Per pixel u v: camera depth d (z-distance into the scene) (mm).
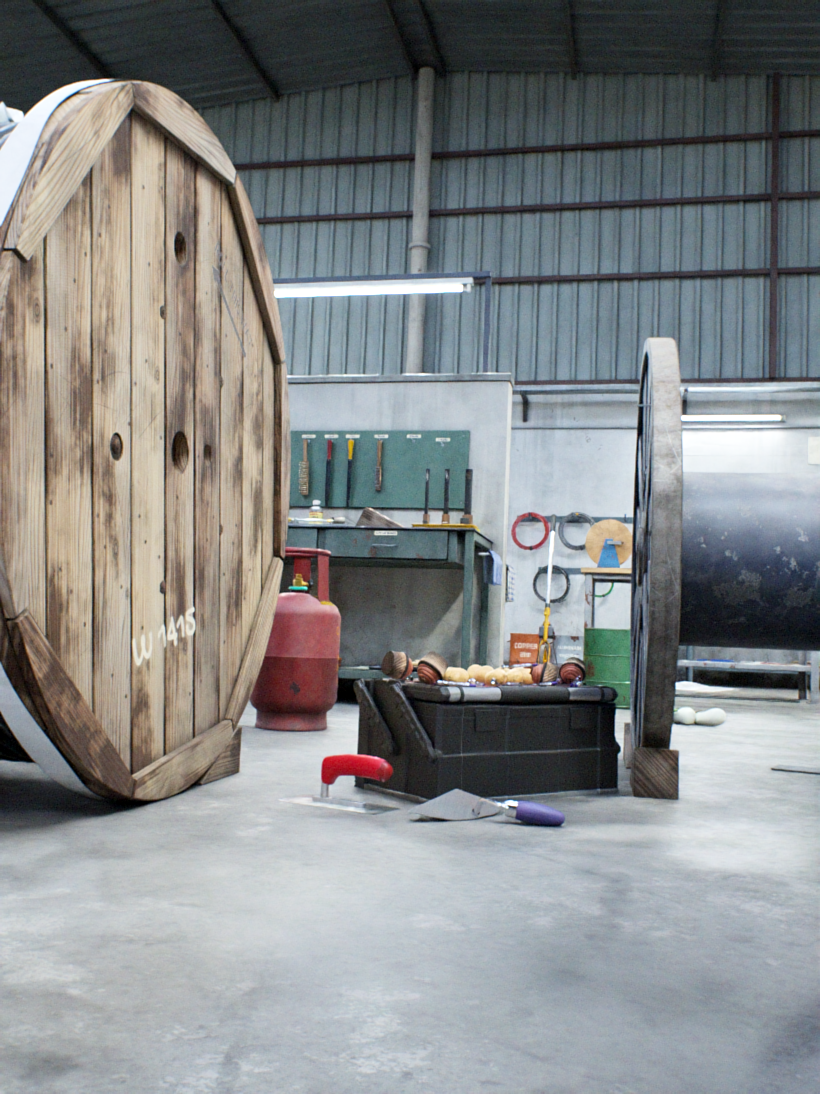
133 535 1942
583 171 10643
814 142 10184
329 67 10925
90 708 1793
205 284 2254
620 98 10602
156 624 2052
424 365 10812
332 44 10519
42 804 1955
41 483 1619
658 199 10377
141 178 1937
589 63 10536
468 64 10852
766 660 9589
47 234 1618
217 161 2249
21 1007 929
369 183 11093
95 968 1042
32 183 1543
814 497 2547
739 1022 964
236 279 2444
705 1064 864
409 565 5269
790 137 10197
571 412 10176
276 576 2729
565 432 10170
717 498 2580
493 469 5505
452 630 5473
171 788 2089
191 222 2172
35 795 2052
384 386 5673
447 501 5188
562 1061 858
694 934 1252
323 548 5020
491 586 5451
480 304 10741
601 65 10544
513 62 10701
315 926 1221
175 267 2098
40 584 1624
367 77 11179
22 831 1699
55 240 1642
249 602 2589
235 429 2462
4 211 1518
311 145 11304
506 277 10632
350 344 11004
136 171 1916
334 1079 806
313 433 5713
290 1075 810
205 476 2281
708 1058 877
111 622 1862
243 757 2787
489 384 5551
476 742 2175
